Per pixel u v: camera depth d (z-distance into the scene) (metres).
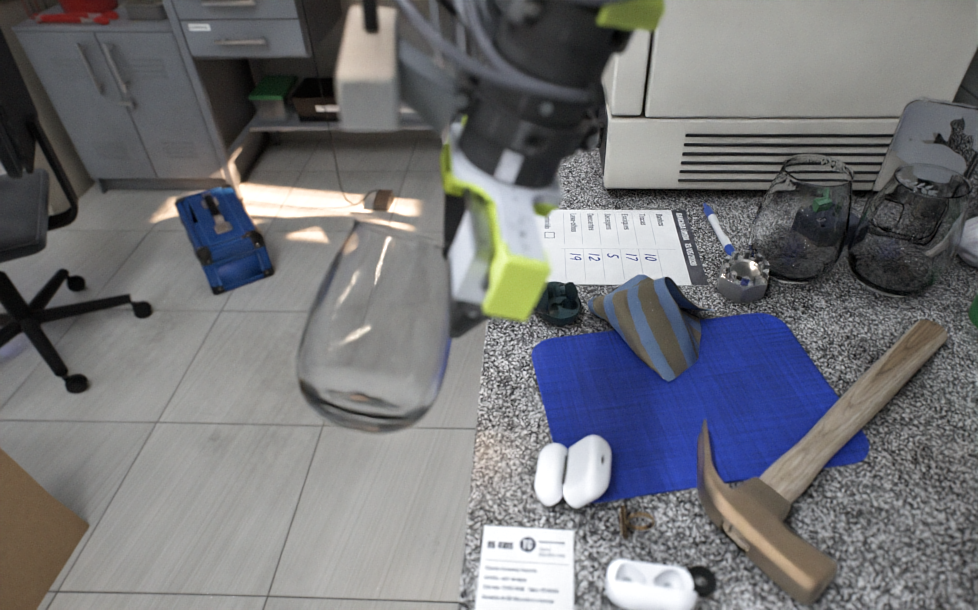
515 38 0.289
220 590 1.358
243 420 1.707
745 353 0.602
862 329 0.626
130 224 2.447
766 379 0.577
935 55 0.681
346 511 1.494
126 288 2.147
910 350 0.572
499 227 0.304
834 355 0.600
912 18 0.658
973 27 0.662
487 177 0.326
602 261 0.716
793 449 0.496
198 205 2.214
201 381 1.817
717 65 0.697
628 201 0.812
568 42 0.277
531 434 0.538
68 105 2.355
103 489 1.553
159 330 1.985
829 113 0.727
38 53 2.233
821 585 0.410
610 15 0.265
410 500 1.514
